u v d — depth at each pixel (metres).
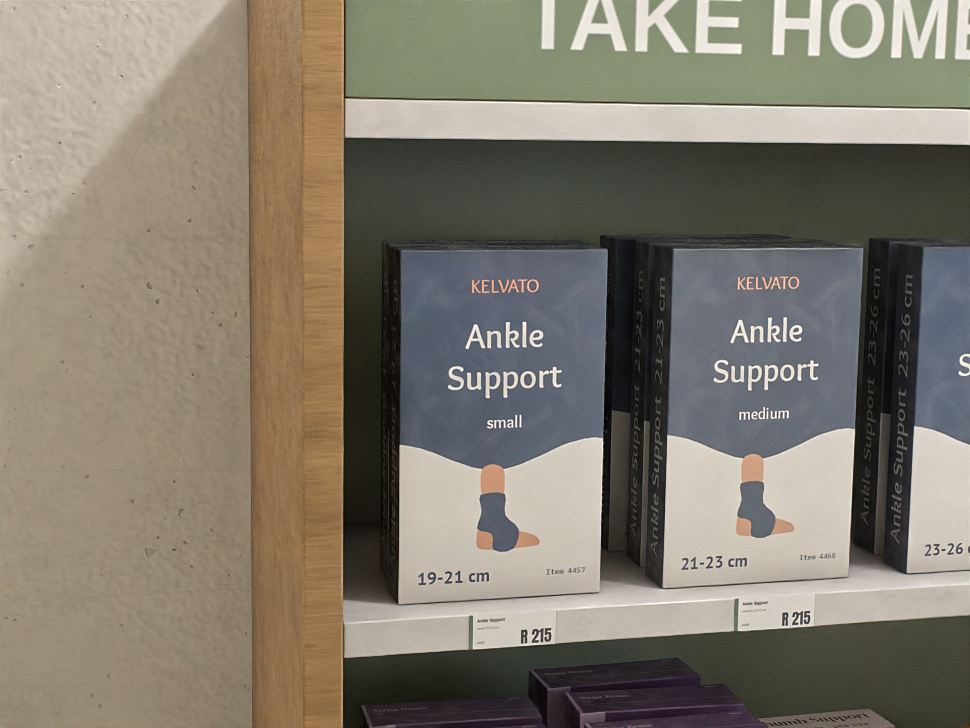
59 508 1.068
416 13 0.851
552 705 1.058
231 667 1.112
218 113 1.058
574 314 0.922
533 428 0.925
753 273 0.947
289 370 0.905
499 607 0.920
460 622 0.905
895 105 0.927
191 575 1.096
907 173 1.178
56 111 1.032
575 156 1.114
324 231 0.851
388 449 0.956
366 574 0.984
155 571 1.090
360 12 0.843
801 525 0.977
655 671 1.091
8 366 1.047
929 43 0.927
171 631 1.098
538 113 0.875
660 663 1.108
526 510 0.931
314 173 0.845
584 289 0.922
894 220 1.181
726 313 0.945
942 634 1.240
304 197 0.846
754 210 1.152
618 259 1.016
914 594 0.975
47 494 1.064
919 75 0.928
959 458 0.998
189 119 1.053
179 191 1.058
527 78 0.871
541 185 1.110
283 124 0.905
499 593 0.935
